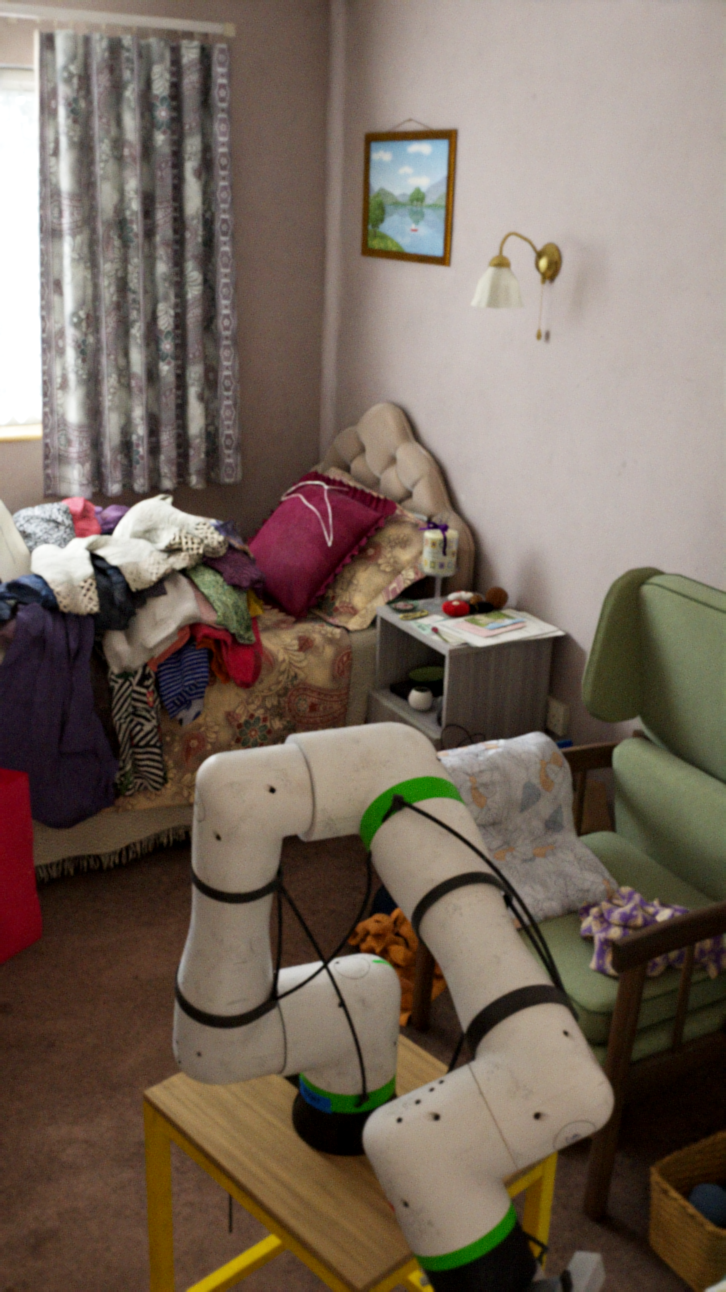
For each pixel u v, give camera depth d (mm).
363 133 4027
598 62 3022
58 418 4026
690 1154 2286
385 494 4059
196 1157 1729
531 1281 1140
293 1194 1630
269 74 4085
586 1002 2265
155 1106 1786
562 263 3249
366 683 3702
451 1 3510
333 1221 1589
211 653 3398
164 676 3314
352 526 3758
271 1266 2210
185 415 4213
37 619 3095
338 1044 1633
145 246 4006
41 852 3340
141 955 3091
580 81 3088
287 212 4266
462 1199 1123
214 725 3471
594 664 2761
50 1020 2839
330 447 4353
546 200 3269
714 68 2706
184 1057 1598
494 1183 1146
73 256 3812
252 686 3495
